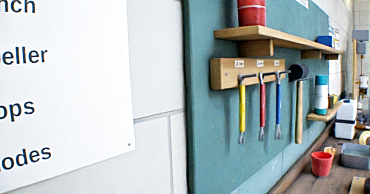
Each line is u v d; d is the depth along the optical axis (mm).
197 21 511
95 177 376
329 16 1795
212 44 556
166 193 501
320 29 1426
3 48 266
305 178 1133
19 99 285
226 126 620
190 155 536
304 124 1205
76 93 344
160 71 471
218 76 538
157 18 457
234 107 645
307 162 1292
